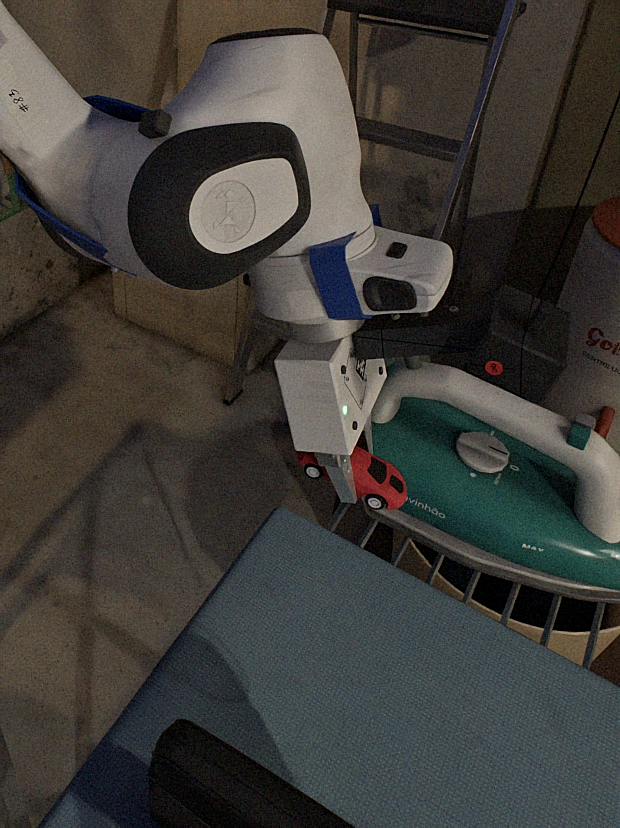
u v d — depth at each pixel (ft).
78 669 4.460
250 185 1.244
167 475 5.739
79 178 1.392
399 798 1.471
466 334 1.457
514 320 1.415
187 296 6.721
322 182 1.388
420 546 4.844
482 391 1.855
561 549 1.791
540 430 1.779
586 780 1.504
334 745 1.551
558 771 1.517
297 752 1.539
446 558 4.405
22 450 5.938
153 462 5.849
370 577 1.889
